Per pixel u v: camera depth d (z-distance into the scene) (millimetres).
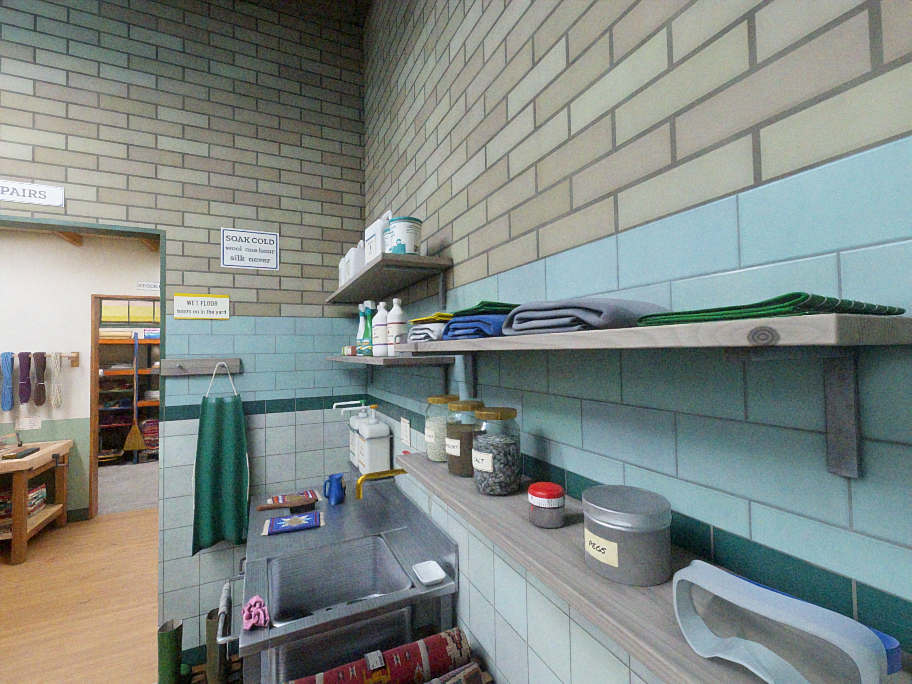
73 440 3926
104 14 1931
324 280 2327
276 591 1456
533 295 931
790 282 478
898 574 398
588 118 773
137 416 6010
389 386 1986
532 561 571
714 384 559
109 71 1932
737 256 531
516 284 993
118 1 1956
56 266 3918
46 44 1836
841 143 436
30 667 2081
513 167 1004
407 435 1728
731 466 539
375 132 2218
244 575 1365
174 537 1976
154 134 2000
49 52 1839
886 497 405
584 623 785
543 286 898
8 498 3399
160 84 2018
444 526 1388
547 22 883
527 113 950
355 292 1885
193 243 2055
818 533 455
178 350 2011
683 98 599
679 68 605
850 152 429
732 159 537
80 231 1930
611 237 723
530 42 939
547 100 884
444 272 1384
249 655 1036
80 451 3945
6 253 3768
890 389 402
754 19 512
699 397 578
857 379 422
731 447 539
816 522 456
